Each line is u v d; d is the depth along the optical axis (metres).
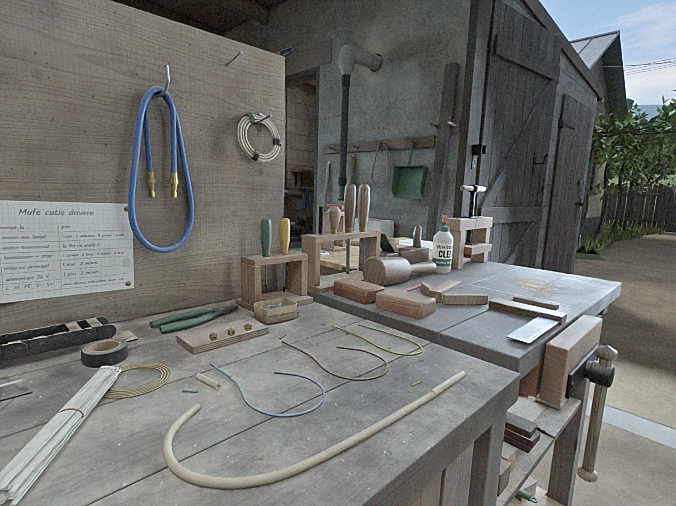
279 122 0.839
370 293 0.813
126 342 0.538
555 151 3.593
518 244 2.907
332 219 0.936
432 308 0.757
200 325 0.666
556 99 3.416
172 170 0.660
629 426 1.859
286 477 0.319
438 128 2.356
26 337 0.531
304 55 3.262
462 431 0.413
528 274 1.174
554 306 0.811
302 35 3.265
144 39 0.634
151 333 0.623
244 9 3.395
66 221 0.593
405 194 2.574
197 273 0.756
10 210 0.545
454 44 2.309
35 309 0.583
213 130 0.738
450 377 0.506
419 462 0.354
